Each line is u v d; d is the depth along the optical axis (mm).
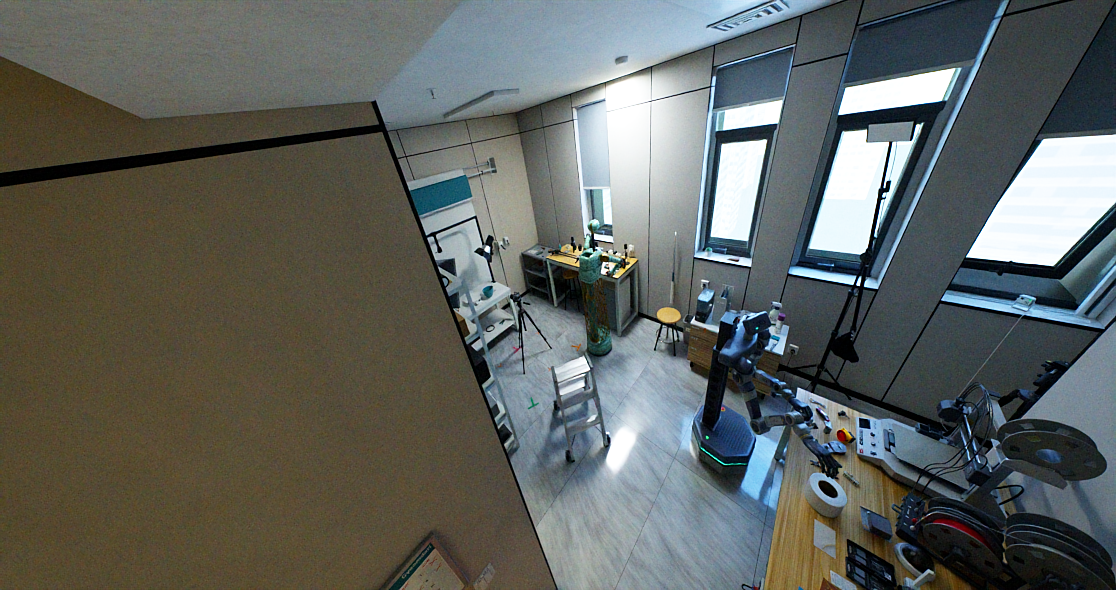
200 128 385
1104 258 1732
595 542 2117
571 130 3883
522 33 1153
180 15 181
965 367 2077
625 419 2924
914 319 2171
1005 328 1874
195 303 414
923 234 1970
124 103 293
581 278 3314
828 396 2728
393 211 585
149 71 241
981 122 1642
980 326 1948
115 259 358
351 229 537
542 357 3970
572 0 952
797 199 2397
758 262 2819
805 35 2000
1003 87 1553
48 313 333
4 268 309
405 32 273
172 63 236
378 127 536
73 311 344
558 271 5526
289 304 493
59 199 323
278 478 535
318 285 518
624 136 3337
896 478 1461
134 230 364
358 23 238
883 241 2261
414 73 1365
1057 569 955
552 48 1458
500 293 4163
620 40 1596
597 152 3800
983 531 1120
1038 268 1948
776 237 2620
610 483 2439
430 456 786
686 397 3008
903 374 2349
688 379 3197
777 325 2627
